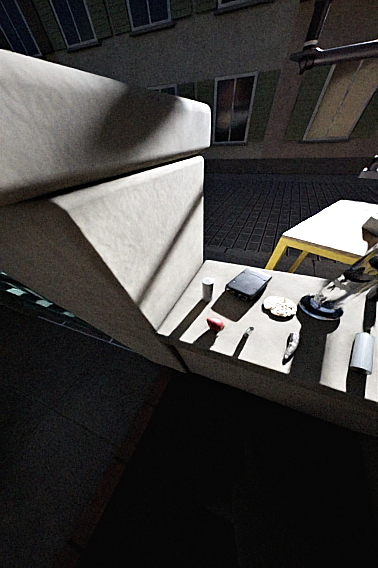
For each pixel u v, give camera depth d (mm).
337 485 604
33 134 70
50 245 119
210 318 248
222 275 353
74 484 671
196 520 560
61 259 134
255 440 701
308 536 531
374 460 612
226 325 261
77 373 990
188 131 170
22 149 68
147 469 653
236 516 475
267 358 221
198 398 820
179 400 816
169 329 260
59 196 89
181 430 735
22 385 954
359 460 645
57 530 593
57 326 1248
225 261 1785
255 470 599
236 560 506
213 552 517
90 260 120
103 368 1006
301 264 1690
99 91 87
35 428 809
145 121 118
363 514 556
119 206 122
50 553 561
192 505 584
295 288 315
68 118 78
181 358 566
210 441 703
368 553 505
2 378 987
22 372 1008
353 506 570
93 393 909
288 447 680
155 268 201
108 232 121
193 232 278
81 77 80
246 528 409
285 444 687
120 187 118
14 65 61
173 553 520
